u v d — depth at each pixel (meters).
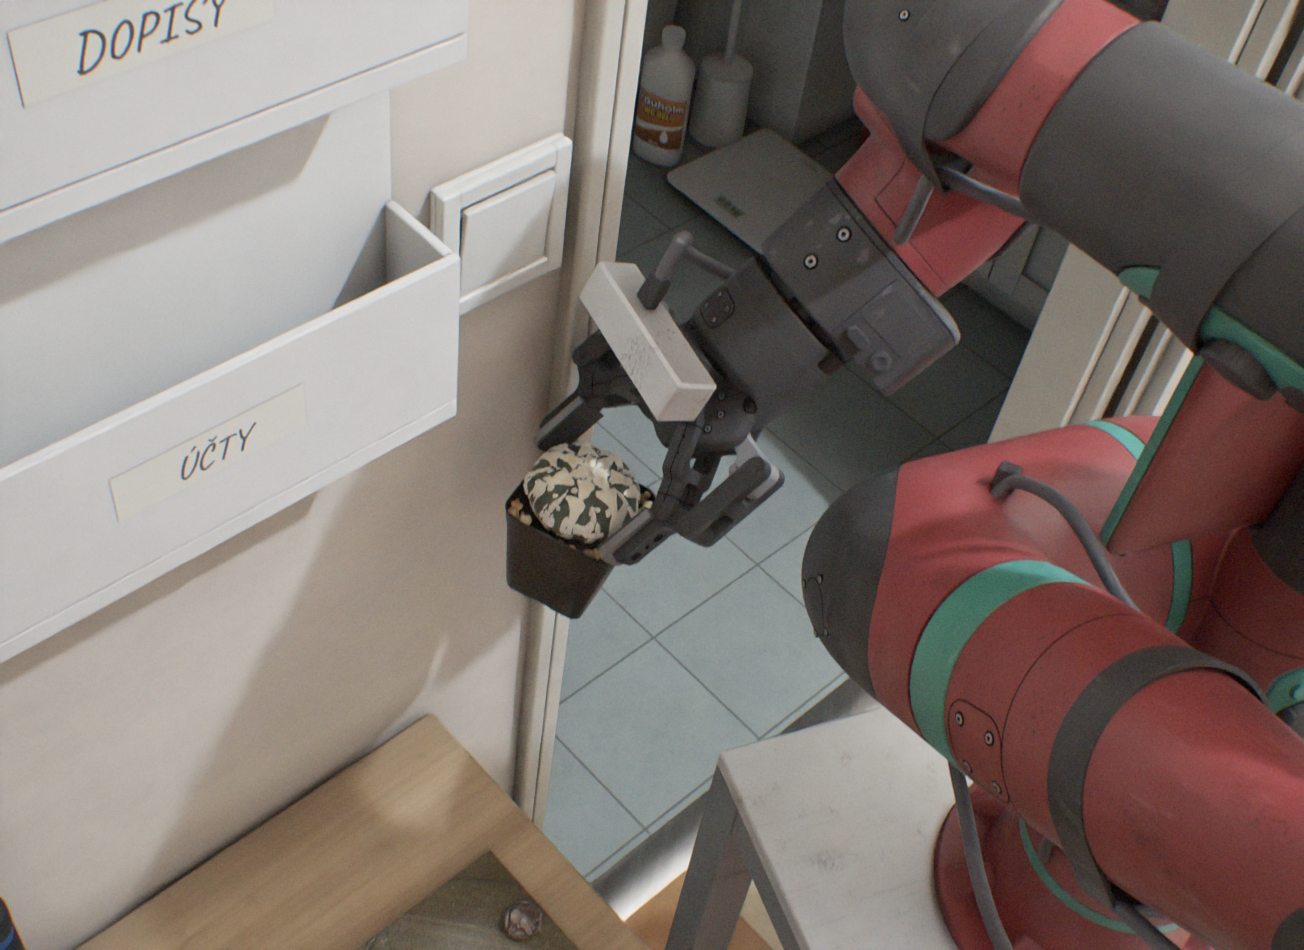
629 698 1.958
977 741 0.661
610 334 0.762
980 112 0.607
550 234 0.785
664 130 2.640
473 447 0.879
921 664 0.702
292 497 0.690
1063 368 1.733
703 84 2.682
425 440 0.840
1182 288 0.561
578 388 0.849
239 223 0.633
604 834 1.827
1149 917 0.954
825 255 0.760
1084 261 1.640
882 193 0.750
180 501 0.637
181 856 0.934
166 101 0.505
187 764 0.874
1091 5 0.599
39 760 0.774
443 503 0.894
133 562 0.640
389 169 0.676
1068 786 0.601
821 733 1.139
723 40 2.781
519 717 1.164
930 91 0.620
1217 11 1.395
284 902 0.937
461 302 0.768
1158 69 0.569
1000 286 2.467
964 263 0.766
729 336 0.779
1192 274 0.555
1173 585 0.810
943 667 0.686
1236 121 0.551
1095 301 1.654
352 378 0.667
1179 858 0.545
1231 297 0.549
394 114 0.666
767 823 1.084
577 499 0.821
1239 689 0.603
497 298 0.805
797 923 1.037
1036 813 0.633
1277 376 0.554
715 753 1.920
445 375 0.715
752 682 1.998
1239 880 0.519
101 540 0.617
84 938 0.914
